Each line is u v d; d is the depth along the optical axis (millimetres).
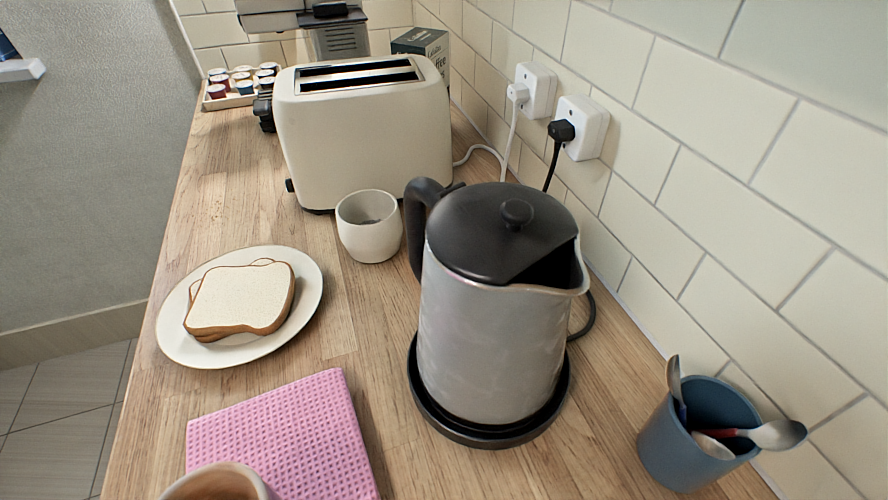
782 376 339
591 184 529
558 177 603
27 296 1323
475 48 781
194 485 293
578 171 550
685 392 369
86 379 1441
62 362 1491
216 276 514
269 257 571
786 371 334
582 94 495
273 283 511
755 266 338
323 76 591
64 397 1393
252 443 384
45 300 1354
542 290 269
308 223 647
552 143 597
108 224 1256
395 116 572
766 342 345
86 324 1453
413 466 387
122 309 1462
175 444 403
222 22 1008
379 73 598
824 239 284
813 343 308
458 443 400
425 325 352
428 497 368
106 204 1214
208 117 917
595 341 486
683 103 367
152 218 1290
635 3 391
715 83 333
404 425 415
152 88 1059
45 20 906
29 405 1373
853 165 258
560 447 399
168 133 1142
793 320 319
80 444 1280
